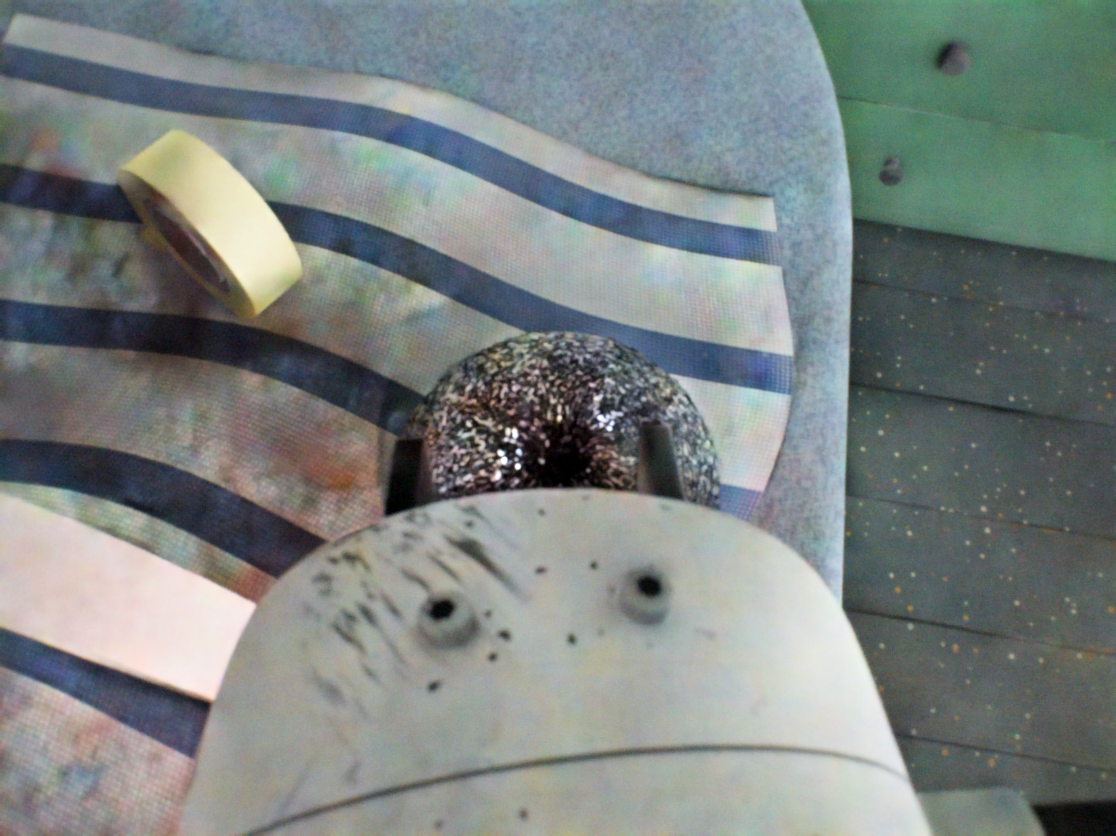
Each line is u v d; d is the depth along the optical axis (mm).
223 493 263
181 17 343
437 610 81
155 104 322
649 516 95
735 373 289
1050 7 996
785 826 70
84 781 228
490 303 295
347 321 289
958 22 1032
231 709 87
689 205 316
